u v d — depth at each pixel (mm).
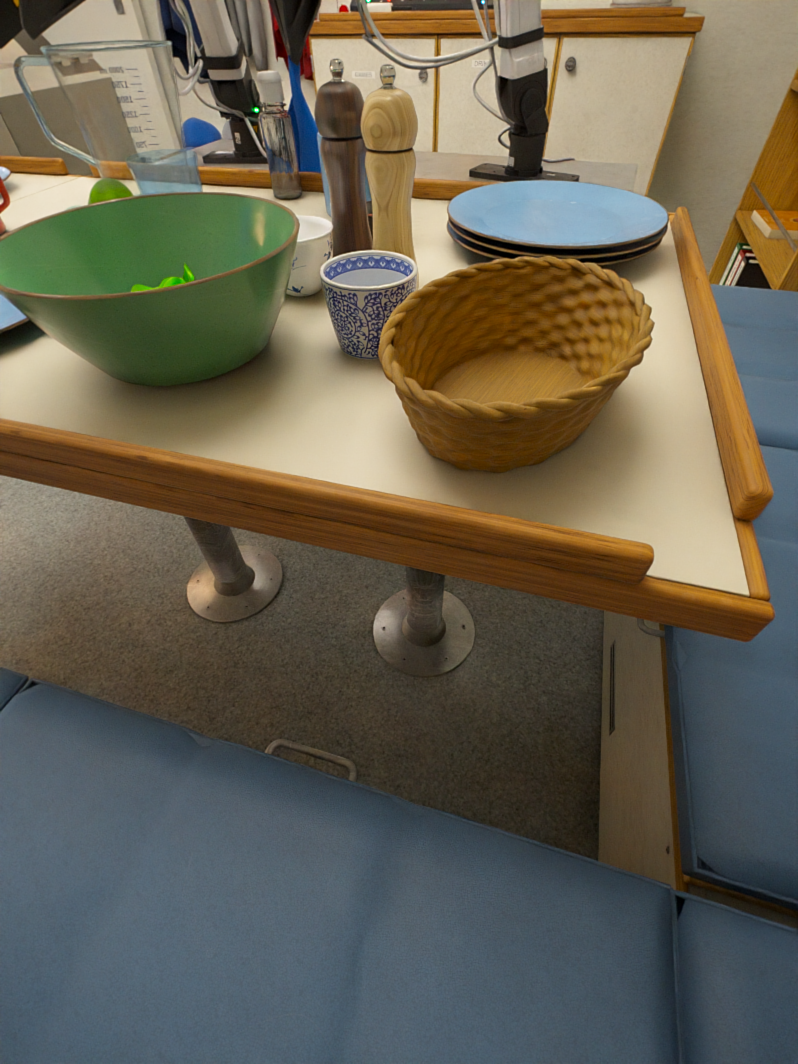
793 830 433
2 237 385
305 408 395
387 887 417
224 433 375
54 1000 377
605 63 1509
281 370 436
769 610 260
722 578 276
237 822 444
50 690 552
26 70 1257
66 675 1035
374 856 427
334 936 390
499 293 420
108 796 460
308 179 810
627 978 370
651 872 552
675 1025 366
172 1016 361
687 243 562
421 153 1073
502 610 1124
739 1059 341
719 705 510
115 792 463
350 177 503
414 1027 355
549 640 1070
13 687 558
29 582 1202
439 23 1542
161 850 432
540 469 340
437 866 419
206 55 888
